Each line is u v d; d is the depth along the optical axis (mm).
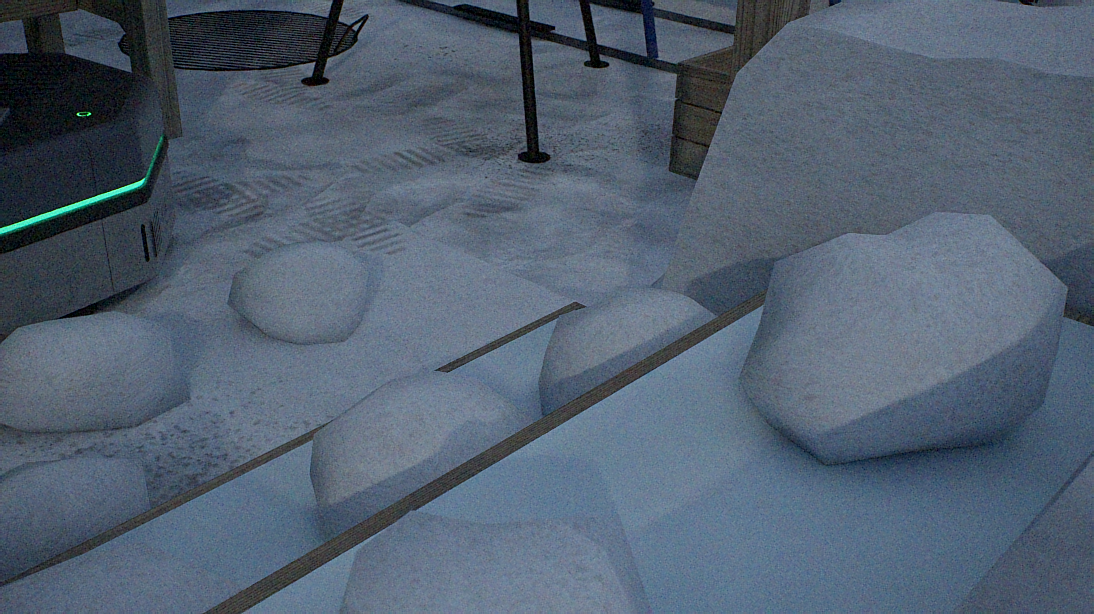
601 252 1708
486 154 2072
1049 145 828
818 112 948
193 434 1257
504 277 1626
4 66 1606
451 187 1922
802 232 998
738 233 1046
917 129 893
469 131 2182
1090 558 331
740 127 1006
